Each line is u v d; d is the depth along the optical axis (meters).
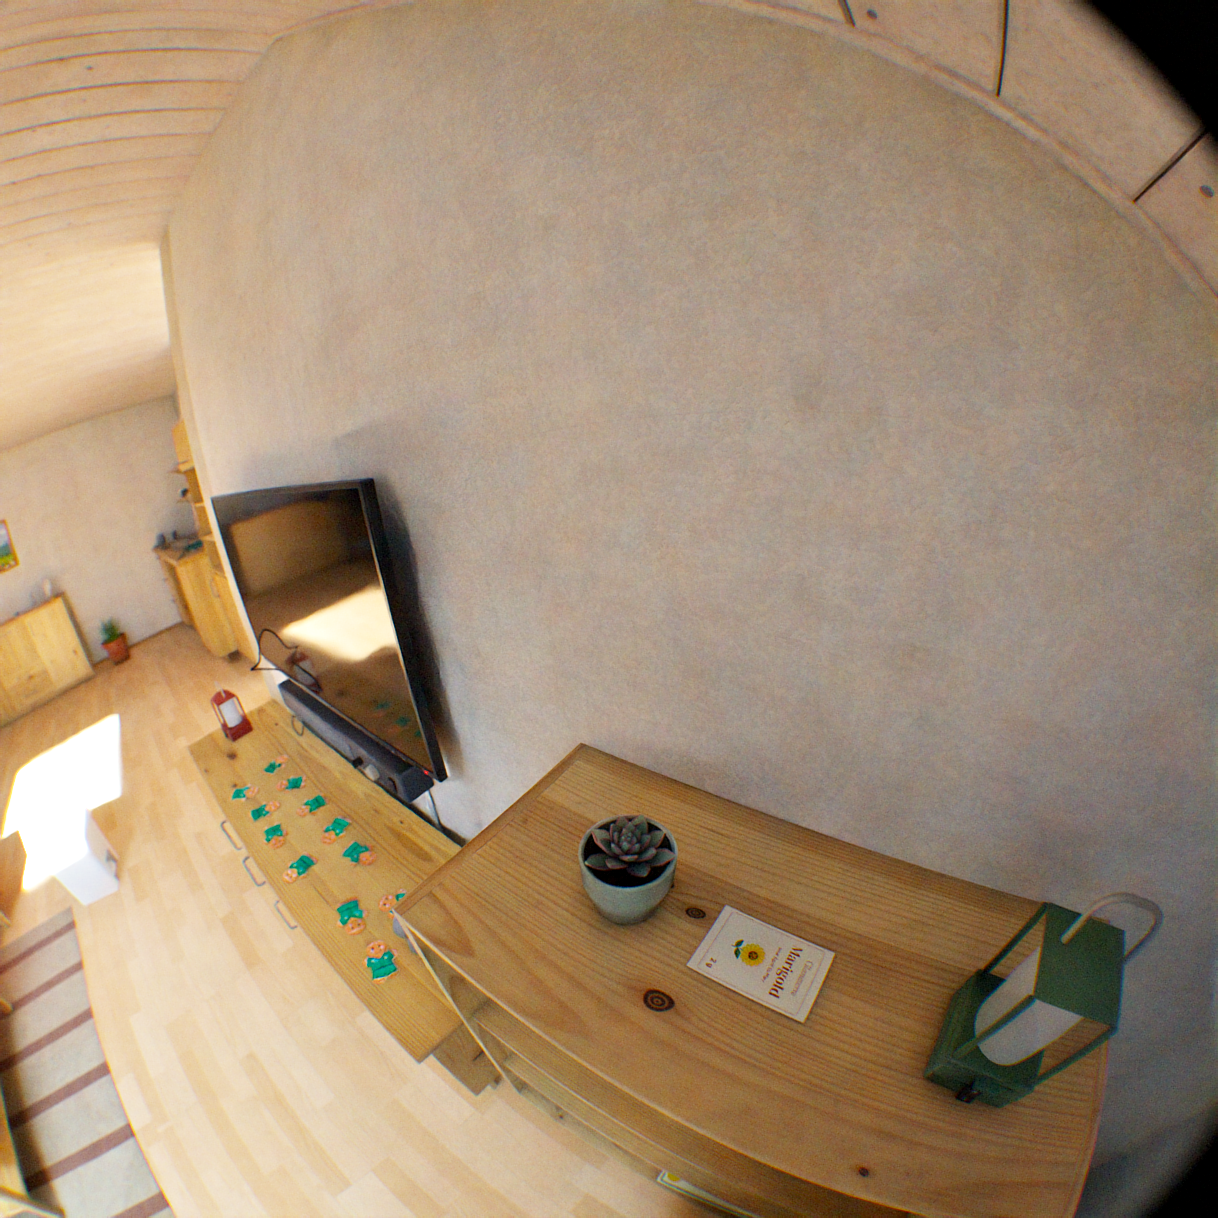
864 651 0.369
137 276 1.258
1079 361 0.156
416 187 0.438
